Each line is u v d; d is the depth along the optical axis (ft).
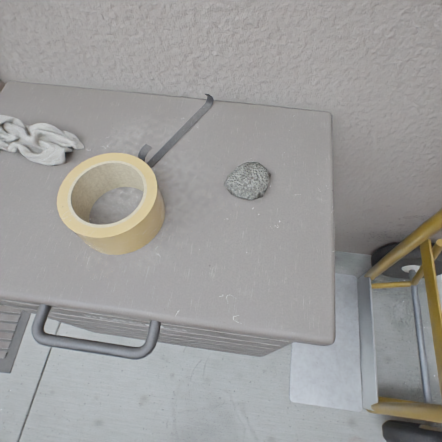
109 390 2.632
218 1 1.196
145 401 2.597
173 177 1.266
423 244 2.112
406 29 1.193
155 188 1.055
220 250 1.128
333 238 1.155
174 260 1.111
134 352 0.995
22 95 1.471
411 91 1.431
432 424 2.226
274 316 1.026
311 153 1.321
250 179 1.168
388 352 2.765
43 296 1.054
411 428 2.087
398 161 1.866
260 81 1.495
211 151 1.324
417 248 2.524
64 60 1.537
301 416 2.550
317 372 2.680
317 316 1.026
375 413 2.393
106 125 1.388
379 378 2.674
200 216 1.188
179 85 1.582
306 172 1.278
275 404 2.588
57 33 1.409
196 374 2.688
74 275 1.086
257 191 1.172
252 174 1.175
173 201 1.217
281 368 2.709
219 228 1.166
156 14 1.273
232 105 1.442
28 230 1.161
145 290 1.063
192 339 1.864
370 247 3.008
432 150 1.746
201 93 1.609
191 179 1.262
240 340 1.563
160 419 2.540
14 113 1.420
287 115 1.415
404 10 1.136
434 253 2.057
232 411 2.566
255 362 2.730
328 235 1.154
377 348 2.780
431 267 1.991
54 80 1.661
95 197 1.201
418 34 1.204
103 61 1.512
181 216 1.188
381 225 2.593
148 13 1.273
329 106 1.572
